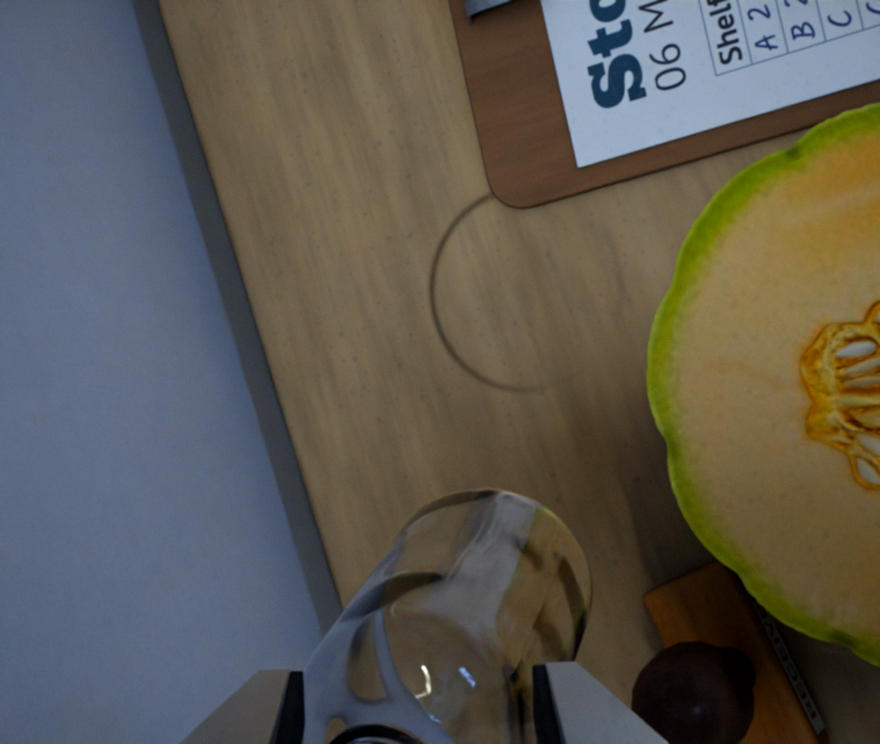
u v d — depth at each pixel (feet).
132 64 1.878
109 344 1.655
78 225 1.676
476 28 1.690
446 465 1.727
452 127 1.715
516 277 1.688
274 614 1.758
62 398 1.558
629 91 1.617
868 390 1.309
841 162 1.303
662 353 1.369
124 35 1.884
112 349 1.656
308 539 1.872
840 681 1.555
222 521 1.729
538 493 1.682
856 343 1.303
